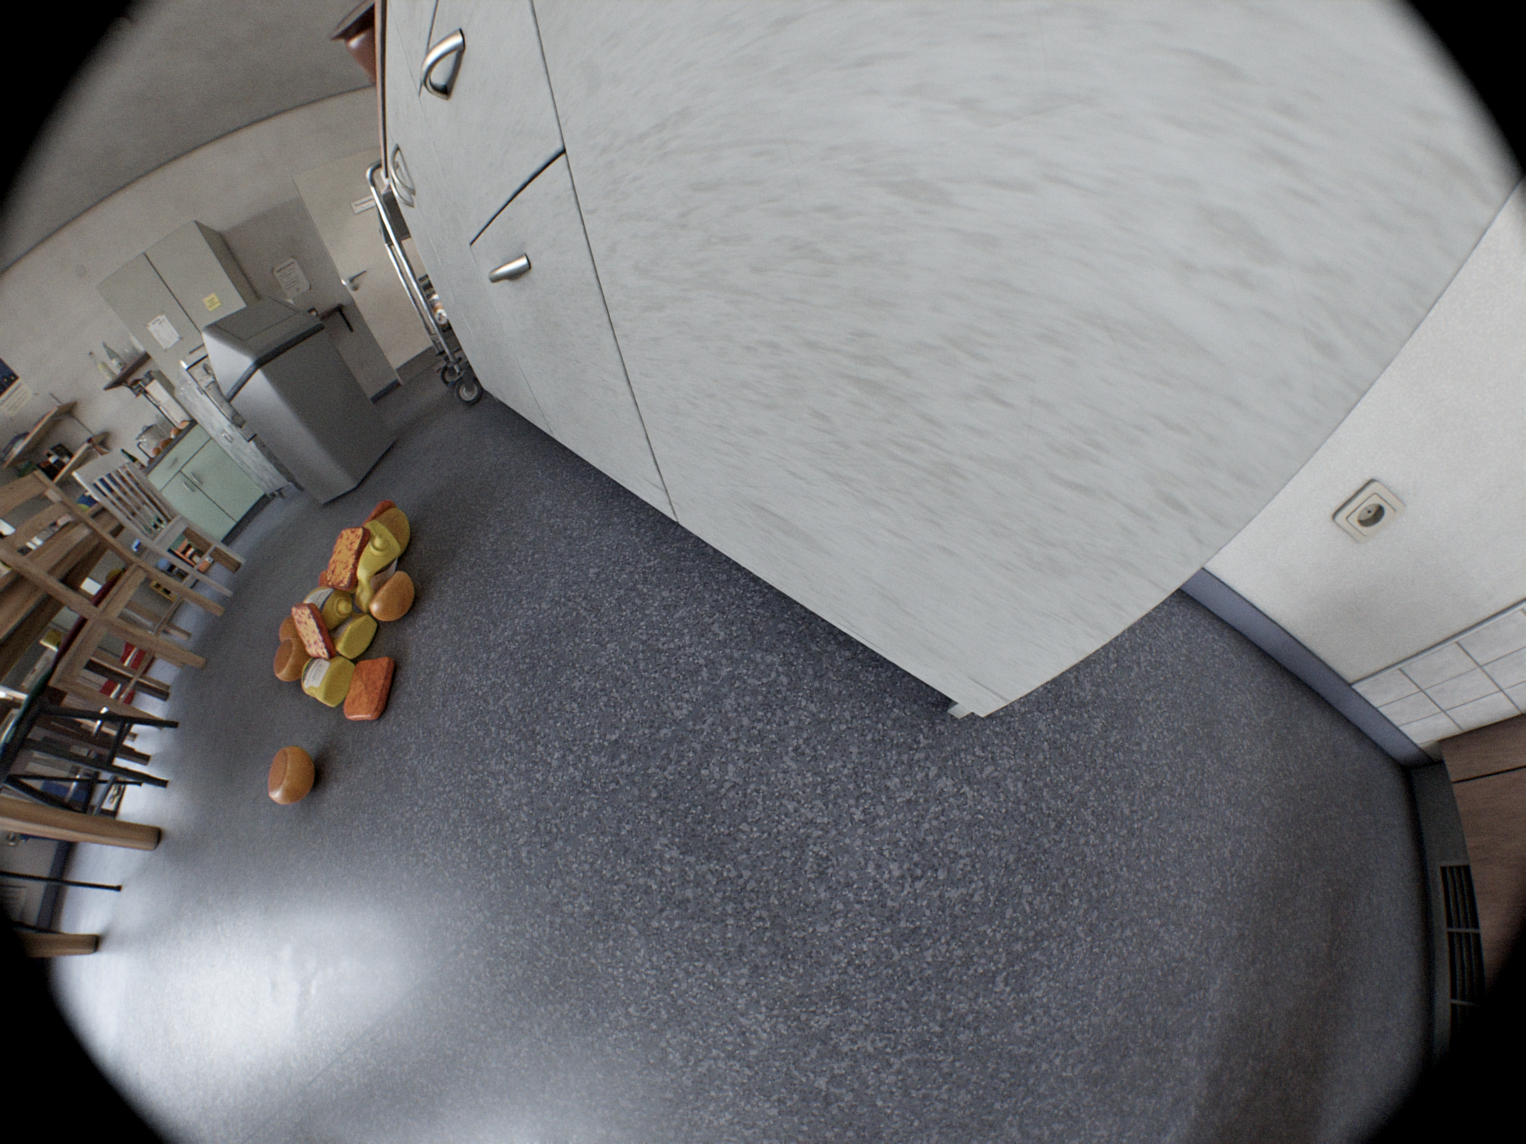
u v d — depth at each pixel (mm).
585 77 76
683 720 356
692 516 379
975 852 240
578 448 519
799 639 408
